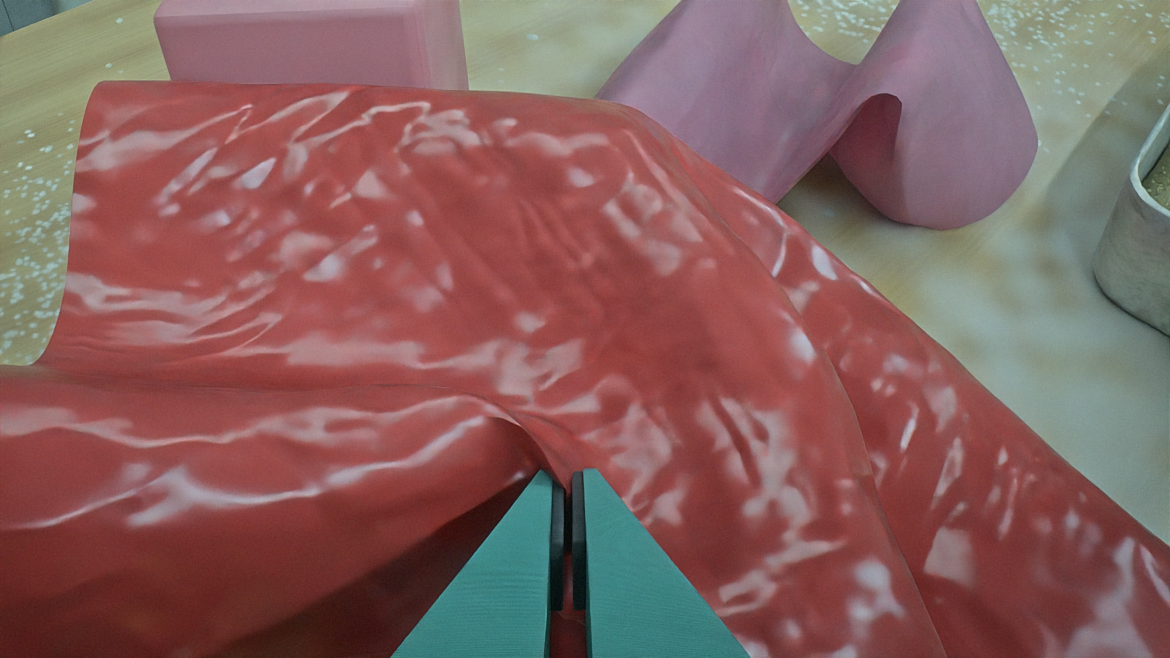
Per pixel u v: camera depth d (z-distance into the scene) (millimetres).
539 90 422
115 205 217
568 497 147
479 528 153
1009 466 198
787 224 258
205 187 221
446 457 149
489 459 154
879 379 224
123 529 123
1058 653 167
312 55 254
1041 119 369
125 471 128
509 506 156
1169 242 248
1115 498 217
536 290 201
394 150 222
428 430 150
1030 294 287
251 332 202
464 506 152
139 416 139
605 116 223
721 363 174
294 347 199
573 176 208
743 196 257
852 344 233
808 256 252
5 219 361
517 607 100
